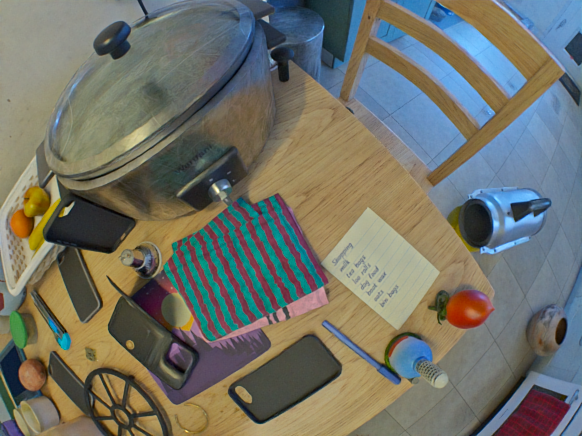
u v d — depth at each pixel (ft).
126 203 0.790
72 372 0.938
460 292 0.912
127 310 0.993
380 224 1.122
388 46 1.590
